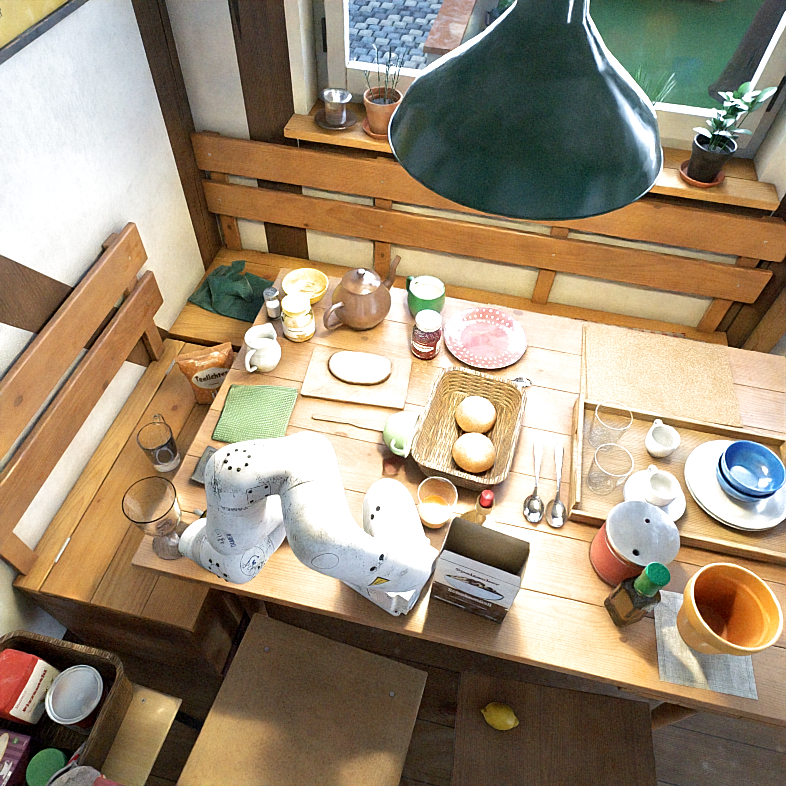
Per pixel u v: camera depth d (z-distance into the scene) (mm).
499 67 662
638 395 1393
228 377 1400
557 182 655
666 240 1693
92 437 1590
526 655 1046
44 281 1304
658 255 1738
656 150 715
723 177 1527
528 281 1968
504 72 659
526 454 1296
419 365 1439
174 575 1122
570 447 1310
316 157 1737
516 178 656
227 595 1571
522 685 1291
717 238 1654
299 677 1287
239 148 1770
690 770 1599
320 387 1376
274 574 1120
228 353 1608
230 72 1647
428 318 1382
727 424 1350
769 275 1706
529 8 639
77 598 1370
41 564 1415
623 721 1254
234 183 1927
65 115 1271
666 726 1661
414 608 1089
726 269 1722
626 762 1209
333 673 1294
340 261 2080
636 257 1756
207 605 1438
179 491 1218
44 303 1317
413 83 756
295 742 1214
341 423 1331
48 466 1365
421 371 1428
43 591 1378
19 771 1134
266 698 1261
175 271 1847
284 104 1682
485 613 1065
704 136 1515
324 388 1375
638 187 697
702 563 1157
